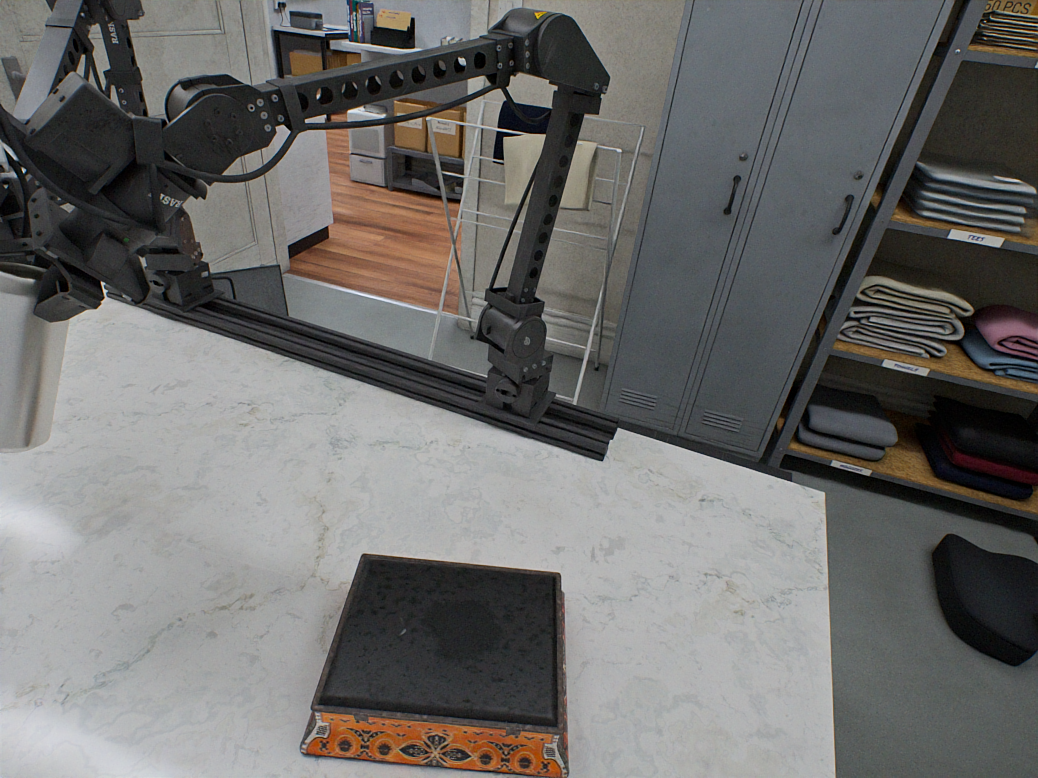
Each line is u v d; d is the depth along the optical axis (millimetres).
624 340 2029
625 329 2007
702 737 629
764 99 1545
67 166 489
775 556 848
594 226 2340
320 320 2713
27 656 634
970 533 1944
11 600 685
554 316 2592
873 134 1508
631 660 694
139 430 945
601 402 2187
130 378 1055
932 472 1998
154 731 585
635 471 973
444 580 681
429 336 2684
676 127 1645
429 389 1059
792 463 2163
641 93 2050
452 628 632
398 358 1135
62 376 1042
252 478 880
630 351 2043
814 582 816
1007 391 1723
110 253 516
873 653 1539
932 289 1752
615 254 2370
